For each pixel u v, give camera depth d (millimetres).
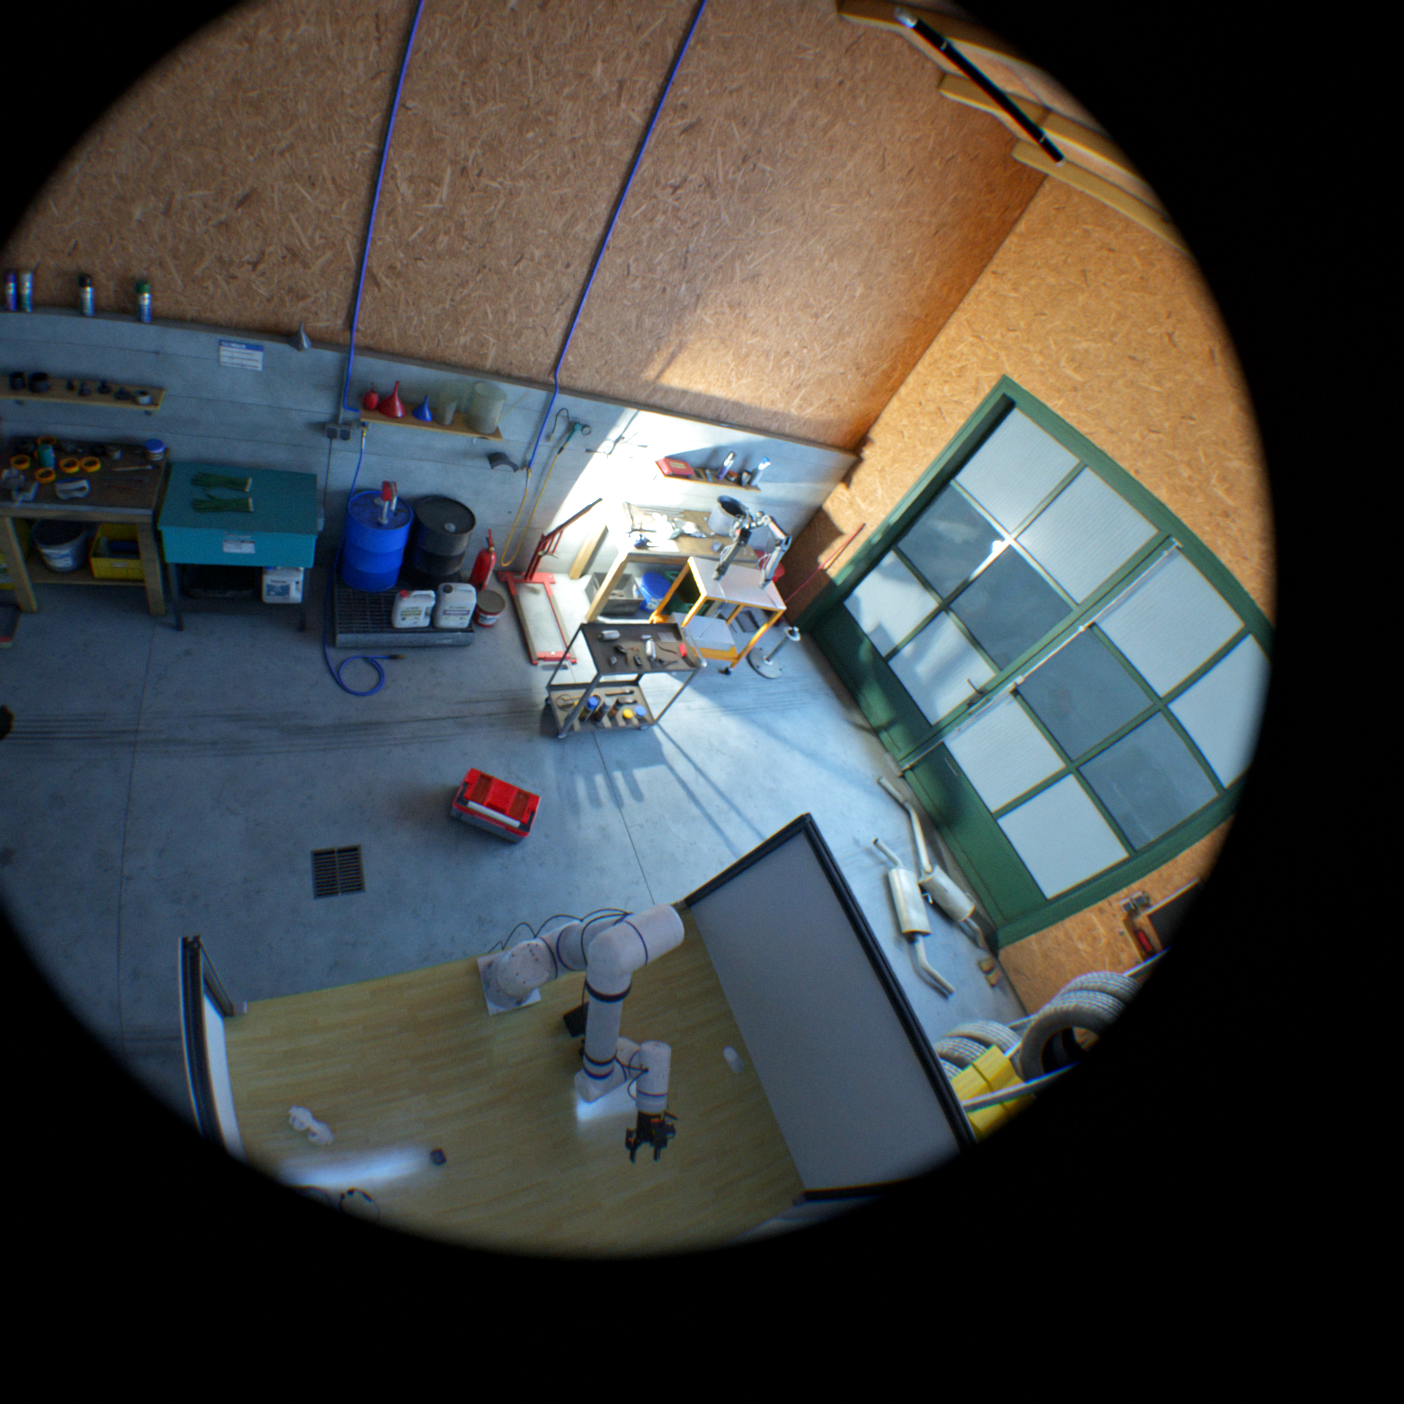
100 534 3232
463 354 3500
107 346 2682
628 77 2655
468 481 4085
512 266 3205
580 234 3187
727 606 5727
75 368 2691
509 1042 1972
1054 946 3536
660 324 3764
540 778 3664
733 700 4822
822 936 1964
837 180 3359
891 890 4028
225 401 3123
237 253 2693
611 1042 1615
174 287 2694
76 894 2272
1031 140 3250
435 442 3774
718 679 4933
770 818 4107
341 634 3674
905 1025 1610
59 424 2853
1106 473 3479
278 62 2165
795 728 4864
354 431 3533
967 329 4327
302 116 2365
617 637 3618
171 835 2638
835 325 4189
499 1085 1860
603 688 4206
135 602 3403
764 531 5614
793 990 2055
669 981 2335
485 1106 1797
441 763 3485
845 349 4387
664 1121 1581
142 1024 2045
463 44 2355
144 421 3033
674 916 1658
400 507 3868
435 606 3976
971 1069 2251
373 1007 1896
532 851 3314
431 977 2036
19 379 2485
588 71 2588
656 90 2735
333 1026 1806
